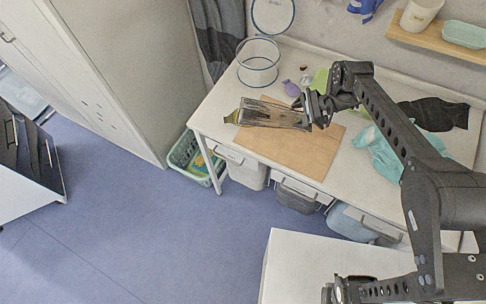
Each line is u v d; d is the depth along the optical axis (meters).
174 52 1.413
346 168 0.929
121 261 1.674
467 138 0.961
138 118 1.376
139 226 1.768
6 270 1.681
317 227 1.714
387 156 0.906
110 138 1.896
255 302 1.540
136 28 1.124
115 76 1.131
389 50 1.026
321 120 0.742
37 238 1.763
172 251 1.687
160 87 1.431
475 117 0.998
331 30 1.078
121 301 1.573
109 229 1.768
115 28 1.034
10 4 0.909
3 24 1.092
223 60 1.502
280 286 0.764
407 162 0.362
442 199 0.296
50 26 0.892
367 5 0.868
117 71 1.130
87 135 2.113
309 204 1.324
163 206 1.822
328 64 1.149
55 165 1.845
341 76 0.647
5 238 1.772
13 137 1.525
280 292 0.757
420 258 0.311
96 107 1.420
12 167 1.397
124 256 1.687
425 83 1.037
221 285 1.588
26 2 0.838
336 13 1.013
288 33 1.191
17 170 1.426
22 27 1.025
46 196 1.703
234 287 1.580
